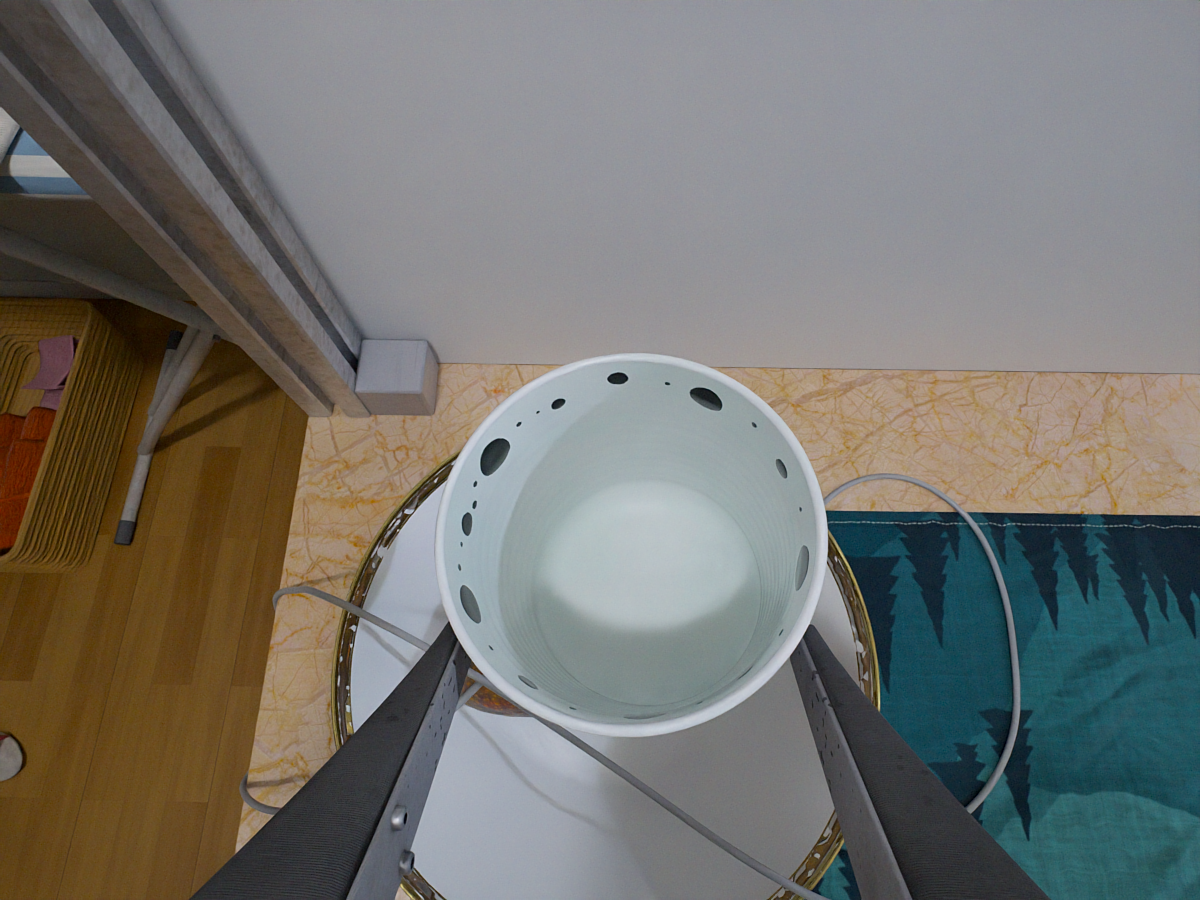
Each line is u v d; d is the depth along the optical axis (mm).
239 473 1215
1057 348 404
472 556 157
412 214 298
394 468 410
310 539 394
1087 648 374
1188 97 235
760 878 276
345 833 96
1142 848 341
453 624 136
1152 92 233
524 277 343
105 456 1190
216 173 255
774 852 281
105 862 1005
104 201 235
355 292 358
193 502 1196
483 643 139
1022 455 414
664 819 317
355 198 289
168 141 215
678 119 247
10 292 1325
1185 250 315
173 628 1122
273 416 1254
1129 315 369
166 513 1189
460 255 326
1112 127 248
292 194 287
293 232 307
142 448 1171
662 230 306
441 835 288
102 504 1185
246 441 1236
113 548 1167
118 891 992
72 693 1086
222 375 1282
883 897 94
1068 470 411
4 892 991
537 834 310
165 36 213
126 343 1234
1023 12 206
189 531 1178
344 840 95
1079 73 226
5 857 1007
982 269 331
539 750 348
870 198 285
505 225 304
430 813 293
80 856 1007
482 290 354
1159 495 406
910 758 109
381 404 405
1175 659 372
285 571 388
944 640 375
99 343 1156
